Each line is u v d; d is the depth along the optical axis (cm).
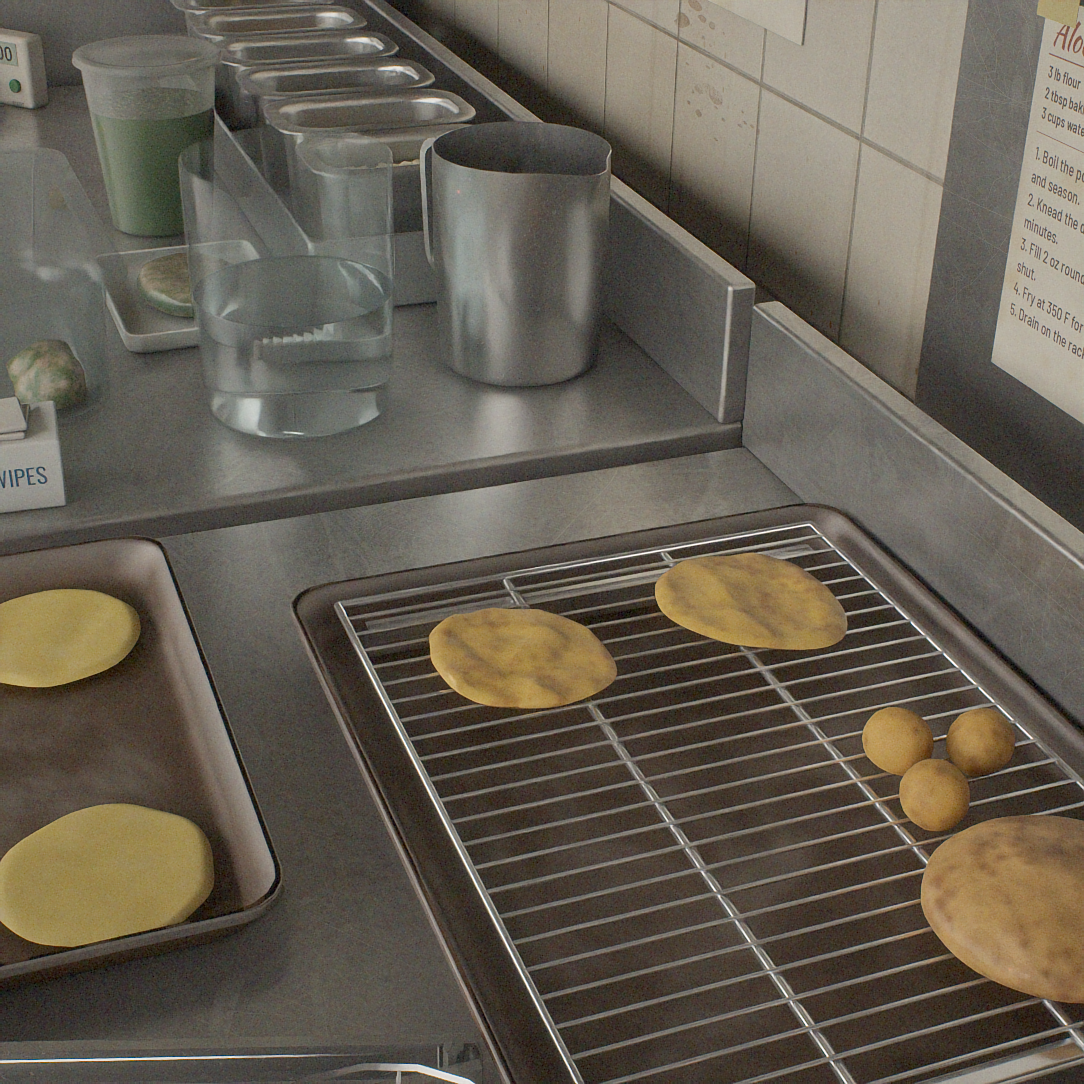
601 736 84.0
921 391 114.2
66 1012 67.6
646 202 125.1
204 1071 64.3
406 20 174.9
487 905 69.8
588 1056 62.8
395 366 123.2
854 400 97.8
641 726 84.8
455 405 117.6
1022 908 65.8
